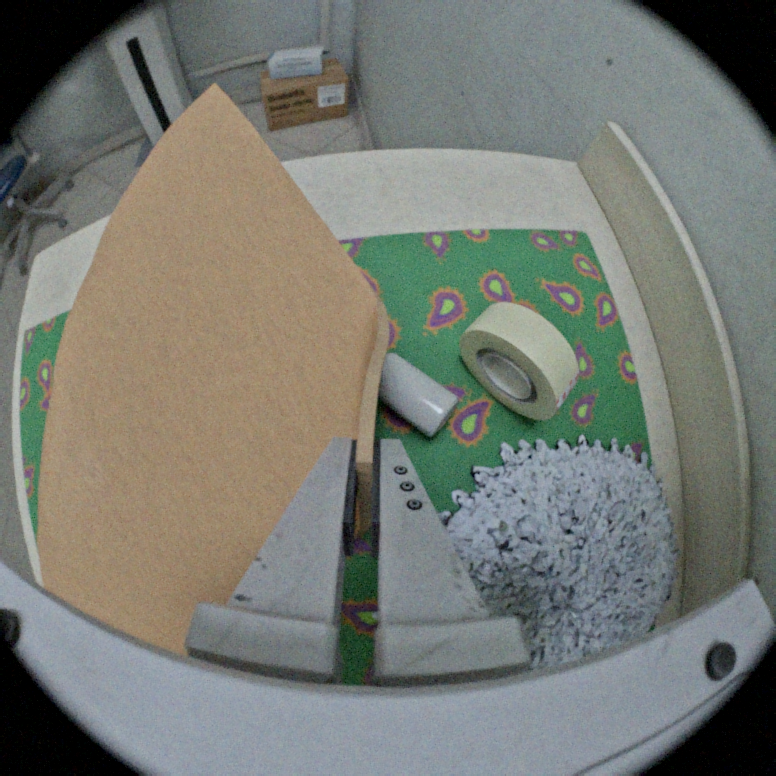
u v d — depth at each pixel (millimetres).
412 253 195
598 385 190
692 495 173
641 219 185
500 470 171
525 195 215
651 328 205
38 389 155
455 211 205
